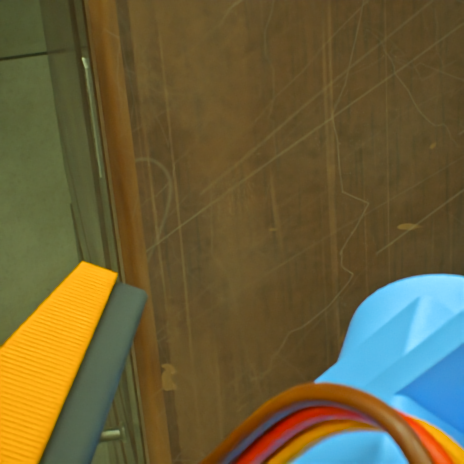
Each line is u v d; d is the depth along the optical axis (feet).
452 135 1.206
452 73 1.175
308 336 1.279
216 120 1.147
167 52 1.107
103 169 1.620
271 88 1.144
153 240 1.190
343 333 1.287
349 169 1.200
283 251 1.226
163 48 1.104
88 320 0.197
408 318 0.185
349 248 1.241
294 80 1.145
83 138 1.995
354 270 1.254
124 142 1.145
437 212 1.243
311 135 1.174
